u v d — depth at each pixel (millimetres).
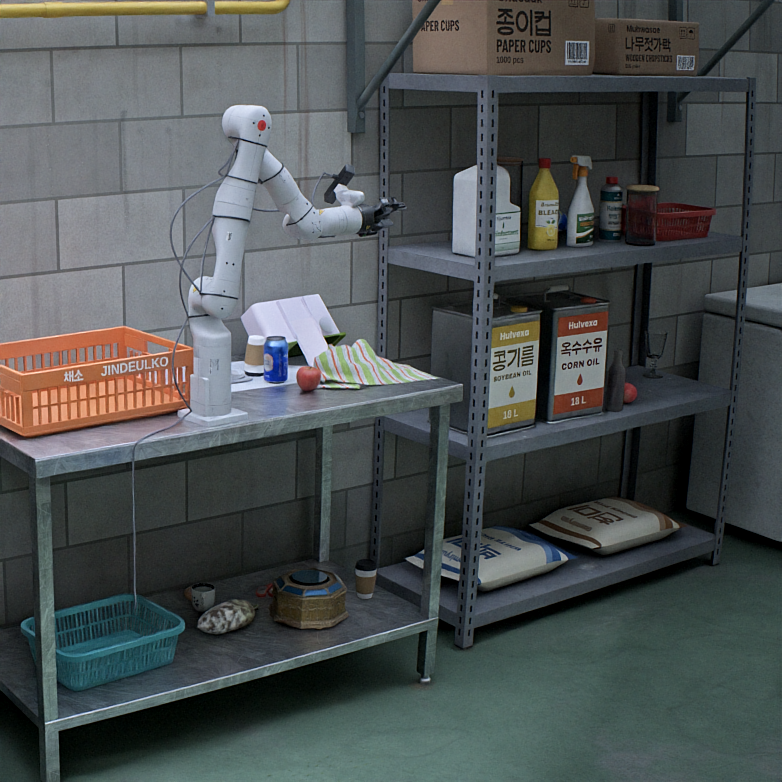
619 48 3941
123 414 3305
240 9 3686
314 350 3787
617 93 4440
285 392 3533
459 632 3998
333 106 3952
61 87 3581
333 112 3957
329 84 3930
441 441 3599
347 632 3680
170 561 4060
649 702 3563
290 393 3521
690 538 4467
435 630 3750
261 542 4188
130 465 3927
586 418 4092
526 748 3388
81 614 3894
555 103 4324
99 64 3611
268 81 3841
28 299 3677
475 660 3918
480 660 3916
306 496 4223
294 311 3843
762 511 4568
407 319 4242
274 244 3969
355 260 4106
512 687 3730
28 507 3817
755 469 4580
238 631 3728
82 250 3712
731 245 4155
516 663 3877
